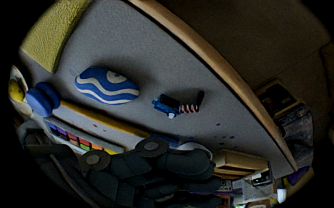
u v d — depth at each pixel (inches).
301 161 39.74
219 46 33.08
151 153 2.45
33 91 4.55
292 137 27.23
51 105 5.46
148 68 4.83
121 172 2.14
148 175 2.77
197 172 2.20
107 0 3.21
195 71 4.77
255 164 7.46
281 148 7.85
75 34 4.01
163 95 5.38
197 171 2.19
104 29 3.93
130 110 6.20
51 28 3.35
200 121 6.29
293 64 33.10
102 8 3.41
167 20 3.70
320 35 24.92
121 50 4.44
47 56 4.16
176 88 5.27
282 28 27.07
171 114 4.91
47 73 5.23
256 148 7.68
